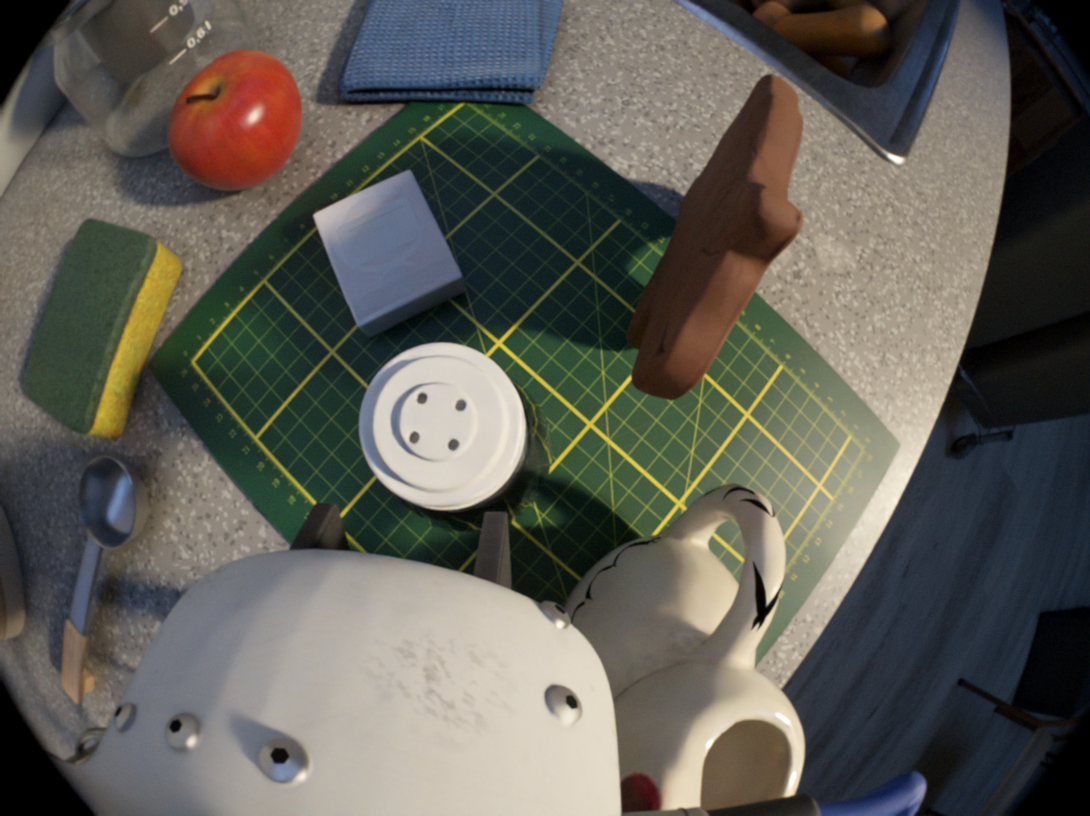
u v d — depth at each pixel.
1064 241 0.579
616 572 0.165
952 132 0.279
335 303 0.208
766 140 0.118
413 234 0.198
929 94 0.278
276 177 0.217
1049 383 0.807
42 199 0.200
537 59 0.226
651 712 0.105
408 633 0.053
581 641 0.067
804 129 0.255
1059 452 1.296
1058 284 0.648
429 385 0.099
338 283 0.209
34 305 0.190
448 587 0.062
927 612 1.138
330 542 0.092
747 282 0.111
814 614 0.209
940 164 0.269
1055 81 0.849
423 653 0.051
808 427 0.221
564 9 0.253
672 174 0.238
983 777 1.053
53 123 0.208
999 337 0.891
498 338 0.213
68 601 0.169
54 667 0.157
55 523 0.175
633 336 0.199
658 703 0.106
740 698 0.101
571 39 0.248
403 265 0.196
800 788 1.021
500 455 0.102
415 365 0.101
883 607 1.128
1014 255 0.722
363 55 0.218
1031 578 1.199
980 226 0.265
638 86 0.246
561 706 0.052
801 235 0.241
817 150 0.253
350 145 0.224
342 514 0.194
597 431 0.211
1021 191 0.770
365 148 0.221
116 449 0.188
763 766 0.114
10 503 0.170
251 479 0.192
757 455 0.216
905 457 0.228
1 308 0.185
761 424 0.219
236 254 0.209
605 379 0.214
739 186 0.111
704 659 0.119
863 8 0.327
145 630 0.175
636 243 0.226
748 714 0.099
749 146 0.120
